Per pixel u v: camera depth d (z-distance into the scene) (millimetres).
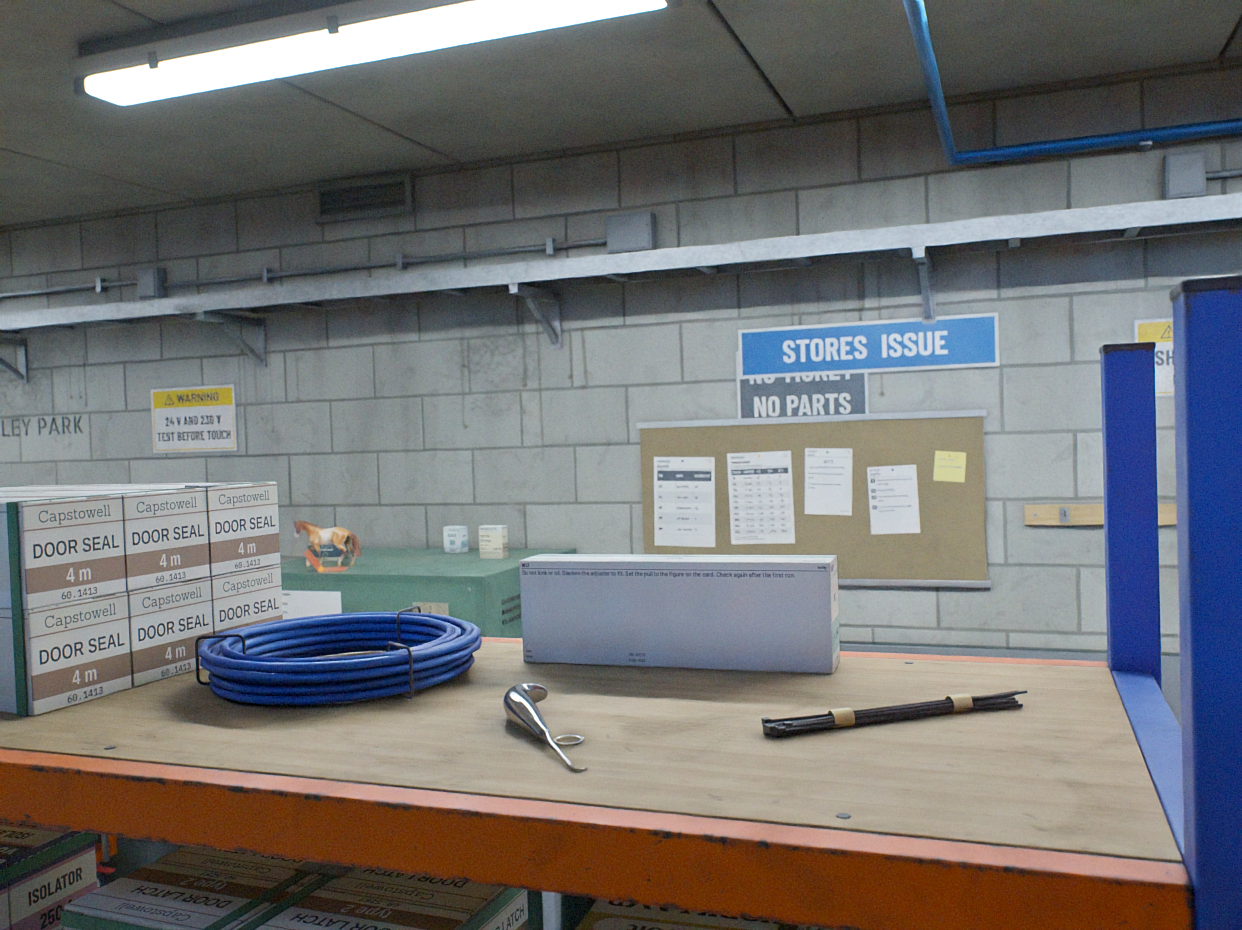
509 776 691
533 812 625
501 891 849
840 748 726
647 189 3558
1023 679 899
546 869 615
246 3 2352
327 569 3296
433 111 3177
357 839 660
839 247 3034
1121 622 921
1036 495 3170
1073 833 564
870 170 3303
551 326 3686
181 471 4289
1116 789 628
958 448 3227
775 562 953
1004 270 3178
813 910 561
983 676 915
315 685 882
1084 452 3119
